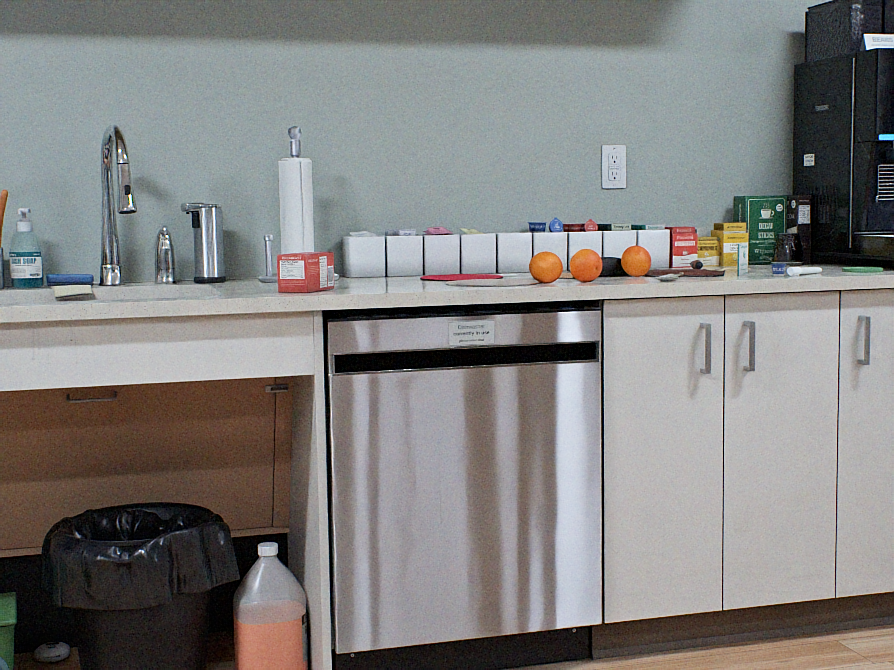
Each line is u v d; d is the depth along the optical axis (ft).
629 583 9.056
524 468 8.689
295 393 9.254
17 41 9.474
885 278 9.289
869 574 9.590
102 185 9.479
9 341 7.771
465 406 8.530
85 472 9.234
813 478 9.378
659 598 9.132
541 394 8.669
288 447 9.588
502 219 10.631
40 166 9.603
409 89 10.309
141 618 8.434
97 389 8.949
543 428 8.698
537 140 10.646
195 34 9.814
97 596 8.302
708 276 9.432
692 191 11.074
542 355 8.734
